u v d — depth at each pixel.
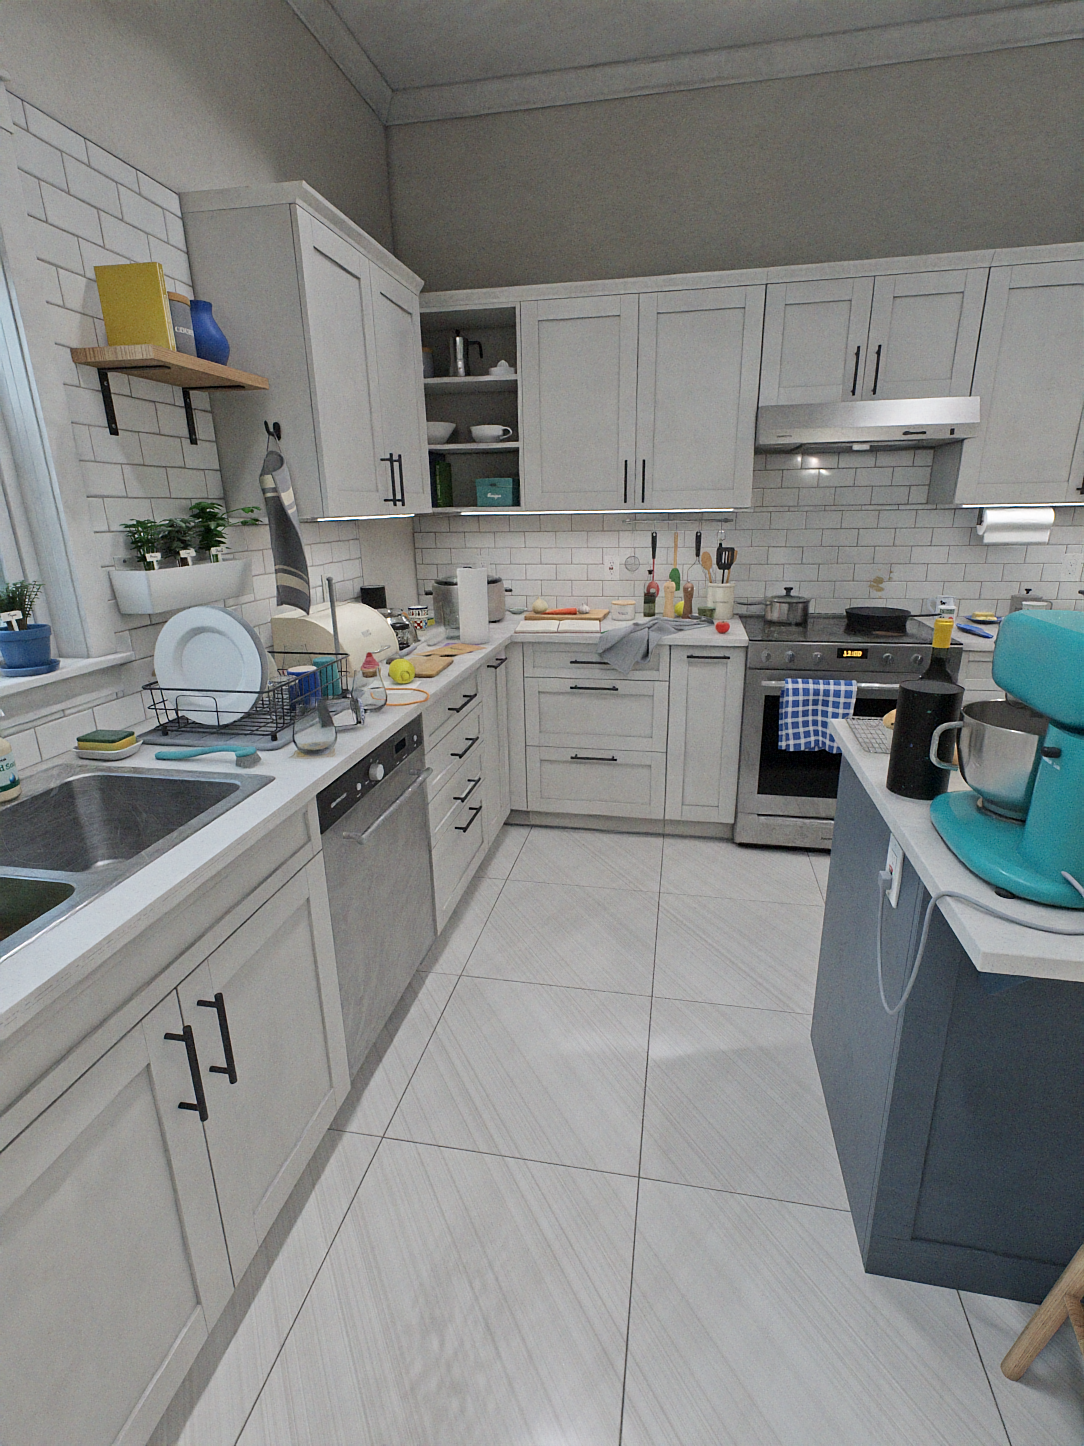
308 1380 1.216
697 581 3.325
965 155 2.698
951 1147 1.258
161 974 1.034
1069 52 2.564
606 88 2.819
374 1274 1.378
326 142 2.558
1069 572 3.026
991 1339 1.262
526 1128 1.690
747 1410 1.168
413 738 1.971
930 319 2.597
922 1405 1.173
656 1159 1.606
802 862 2.903
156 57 1.761
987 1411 1.165
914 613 3.192
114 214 1.641
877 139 2.731
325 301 1.967
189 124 1.879
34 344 1.447
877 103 2.700
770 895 2.665
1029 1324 1.159
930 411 2.566
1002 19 2.529
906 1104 1.242
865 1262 1.365
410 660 2.375
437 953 2.351
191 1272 1.143
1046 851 0.923
